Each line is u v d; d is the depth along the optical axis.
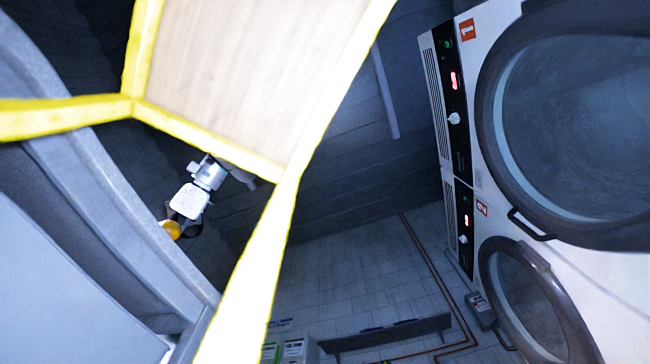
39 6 1.676
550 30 0.357
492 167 0.742
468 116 0.854
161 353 0.411
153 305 0.559
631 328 0.395
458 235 1.363
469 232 1.183
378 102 2.548
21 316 0.241
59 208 0.410
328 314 2.211
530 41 0.420
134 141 2.468
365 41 0.264
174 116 0.326
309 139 0.326
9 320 0.233
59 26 1.788
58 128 0.198
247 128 0.346
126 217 0.413
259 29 0.281
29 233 0.271
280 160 0.371
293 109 0.332
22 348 0.236
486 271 1.047
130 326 0.374
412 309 1.913
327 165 2.932
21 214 0.266
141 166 2.479
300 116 0.337
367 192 3.111
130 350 0.355
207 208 3.287
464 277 1.967
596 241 0.389
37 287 0.262
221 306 0.557
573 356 0.515
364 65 2.407
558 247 0.551
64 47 1.797
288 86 0.317
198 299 0.528
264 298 0.148
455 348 1.475
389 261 2.539
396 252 2.620
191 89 0.318
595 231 0.391
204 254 3.061
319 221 3.357
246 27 0.280
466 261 1.342
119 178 0.399
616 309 0.409
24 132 0.167
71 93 1.797
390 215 3.288
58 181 0.309
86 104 0.225
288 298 2.608
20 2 1.569
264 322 2.393
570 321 0.509
